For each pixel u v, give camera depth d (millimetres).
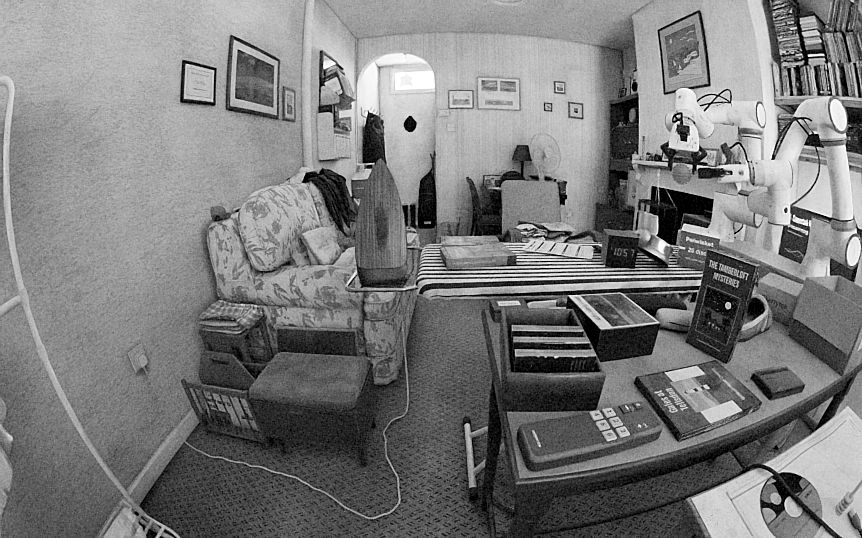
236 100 1442
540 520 854
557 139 3696
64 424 439
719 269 450
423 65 4615
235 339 1247
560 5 2351
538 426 351
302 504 892
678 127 742
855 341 271
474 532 832
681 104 787
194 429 1127
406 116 4910
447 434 1265
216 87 1252
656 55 2037
